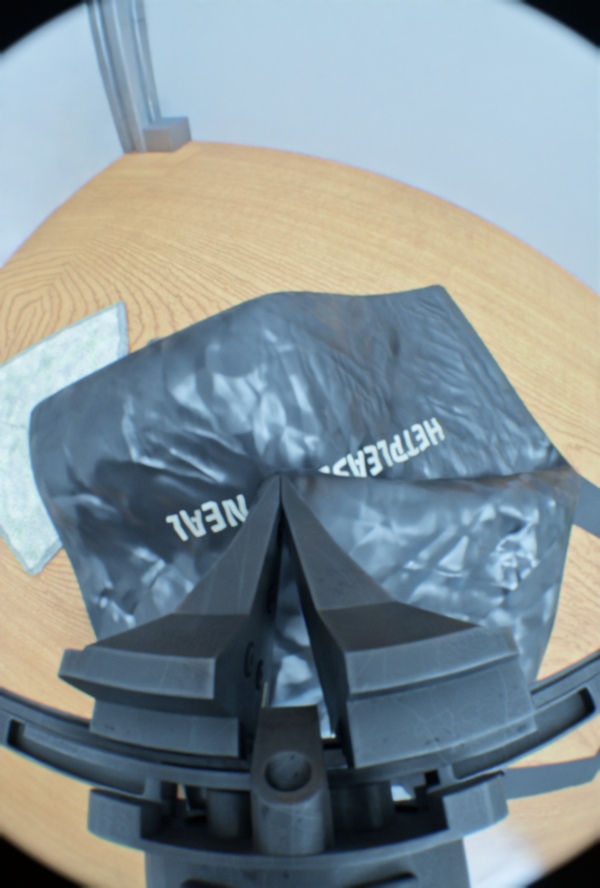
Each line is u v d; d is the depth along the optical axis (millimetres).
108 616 136
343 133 215
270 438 129
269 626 81
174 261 199
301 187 231
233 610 60
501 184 198
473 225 236
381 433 157
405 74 136
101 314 180
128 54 119
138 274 195
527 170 171
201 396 131
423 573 116
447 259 217
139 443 133
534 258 234
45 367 168
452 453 171
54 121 140
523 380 192
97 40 88
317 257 206
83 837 75
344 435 141
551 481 130
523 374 193
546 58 64
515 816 100
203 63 155
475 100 135
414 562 116
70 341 174
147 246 203
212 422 131
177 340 139
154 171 235
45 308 185
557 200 179
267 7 91
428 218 231
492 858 81
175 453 133
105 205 218
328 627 50
